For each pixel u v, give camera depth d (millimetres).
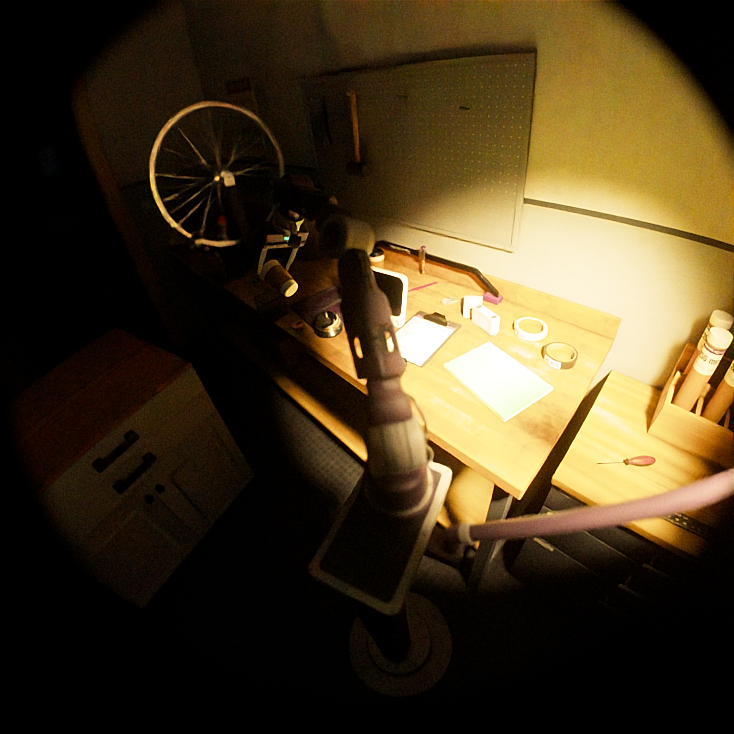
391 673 942
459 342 1038
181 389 1235
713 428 703
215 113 2090
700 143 637
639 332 938
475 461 719
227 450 1502
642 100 682
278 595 1243
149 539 1187
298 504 1563
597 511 366
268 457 1786
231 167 2274
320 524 1479
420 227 1325
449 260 1263
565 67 760
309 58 1322
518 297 1160
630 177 782
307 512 1528
